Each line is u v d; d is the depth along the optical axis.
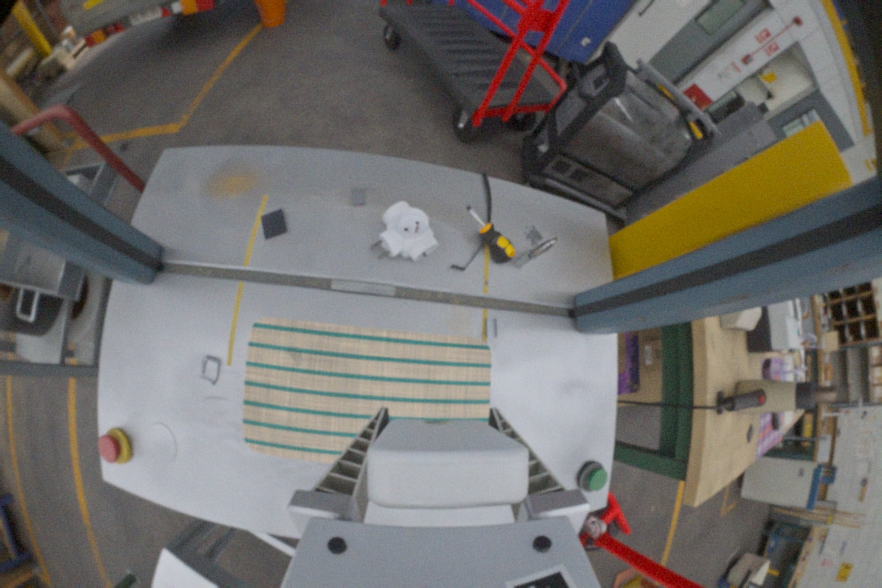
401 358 0.370
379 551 0.063
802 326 1.397
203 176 0.327
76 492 0.445
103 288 0.553
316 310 0.351
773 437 0.532
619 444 0.668
